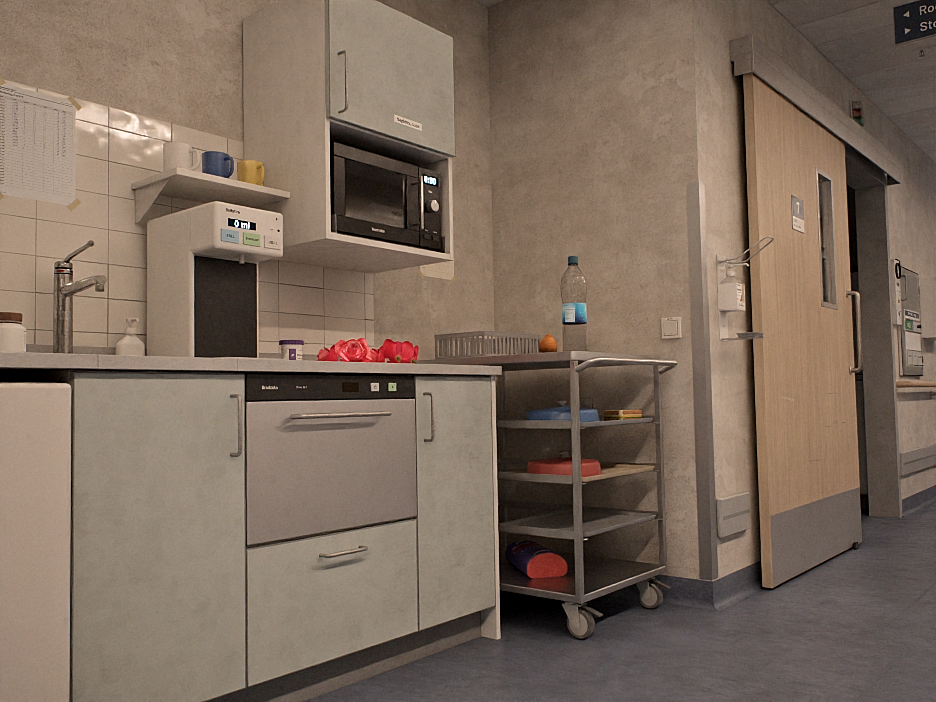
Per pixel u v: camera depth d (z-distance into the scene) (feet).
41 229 7.418
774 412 11.308
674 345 10.543
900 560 12.773
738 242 11.295
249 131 9.047
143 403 6.028
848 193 20.336
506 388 12.229
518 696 7.275
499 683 7.616
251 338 8.027
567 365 10.247
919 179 20.253
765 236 11.376
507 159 12.341
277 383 6.934
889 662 7.991
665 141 10.706
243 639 6.572
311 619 7.096
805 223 12.702
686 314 10.451
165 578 6.092
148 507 6.018
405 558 7.996
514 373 12.144
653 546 10.648
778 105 12.035
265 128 8.865
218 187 8.081
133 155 8.123
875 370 17.395
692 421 10.359
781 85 11.981
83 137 7.751
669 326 10.547
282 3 8.739
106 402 5.818
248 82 9.086
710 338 10.442
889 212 17.802
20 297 7.253
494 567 9.029
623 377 10.996
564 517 10.451
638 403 10.844
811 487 12.316
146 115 8.267
